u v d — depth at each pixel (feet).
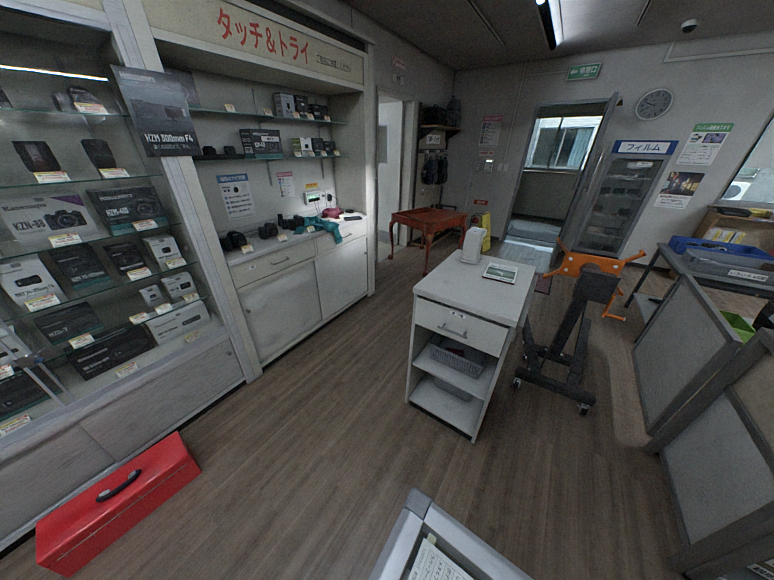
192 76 4.107
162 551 3.374
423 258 12.276
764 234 9.111
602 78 9.880
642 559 3.336
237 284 4.862
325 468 4.287
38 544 2.978
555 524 3.658
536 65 10.807
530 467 4.318
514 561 3.326
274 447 4.577
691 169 9.516
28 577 3.134
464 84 12.565
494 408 5.295
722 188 9.356
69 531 3.088
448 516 1.469
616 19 7.193
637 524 3.654
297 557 3.347
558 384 5.260
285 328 6.330
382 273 10.813
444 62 11.262
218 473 4.201
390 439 4.722
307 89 6.090
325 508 3.810
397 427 4.925
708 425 3.626
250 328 5.485
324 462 4.368
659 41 8.604
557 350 5.916
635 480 4.146
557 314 8.275
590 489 4.037
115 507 3.320
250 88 5.283
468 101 12.762
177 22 3.187
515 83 11.443
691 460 3.702
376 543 3.475
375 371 6.142
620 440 4.719
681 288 5.166
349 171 7.487
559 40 8.500
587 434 4.819
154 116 3.242
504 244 14.114
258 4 3.913
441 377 4.415
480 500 3.910
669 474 3.984
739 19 6.980
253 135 5.075
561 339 5.758
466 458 4.441
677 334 4.731
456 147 13.958
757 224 9.113
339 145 7.314
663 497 3.939
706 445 3.545
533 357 5.932
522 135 12.071
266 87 5.534
